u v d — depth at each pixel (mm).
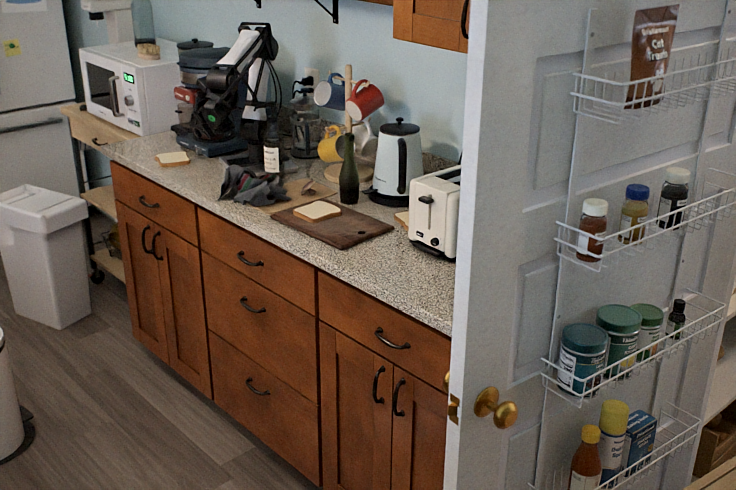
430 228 2087
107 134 3265
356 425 2236
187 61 2703
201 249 2637
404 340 1958
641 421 1762
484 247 1331
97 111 3355
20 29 3973
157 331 3066
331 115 2886
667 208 1529
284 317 2345
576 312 1574
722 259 1866
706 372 2022
